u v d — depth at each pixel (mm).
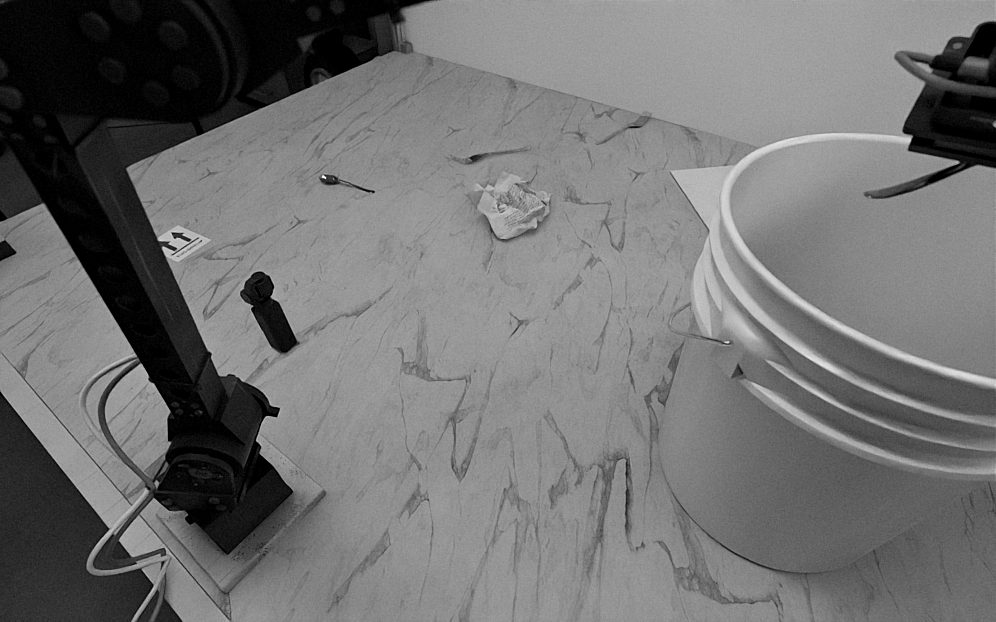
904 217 519
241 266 937
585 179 1118
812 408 377
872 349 311
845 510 434
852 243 559
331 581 563
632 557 573
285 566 574
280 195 1098
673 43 1179
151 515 618
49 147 264
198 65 218
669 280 888
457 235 988
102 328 836
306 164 1186
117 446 466
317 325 831
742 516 517
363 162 1187
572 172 1139
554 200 1064
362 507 620
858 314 601
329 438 686
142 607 535
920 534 584
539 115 1336
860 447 361
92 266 328
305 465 659
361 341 805
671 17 1149
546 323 823
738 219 516
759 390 397
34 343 816
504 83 1482
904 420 338
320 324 832
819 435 373
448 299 866
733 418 454
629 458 657
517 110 1359
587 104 1375
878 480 390
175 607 550
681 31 1154
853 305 599
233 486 503
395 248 965
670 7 1139
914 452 354
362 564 574
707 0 1088
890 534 470
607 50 1282
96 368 778
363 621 535
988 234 474
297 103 1417
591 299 859
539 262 928
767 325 368
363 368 767
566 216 1024
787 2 1008
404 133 1282
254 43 234
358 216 1039
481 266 924
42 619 1191
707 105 1214
